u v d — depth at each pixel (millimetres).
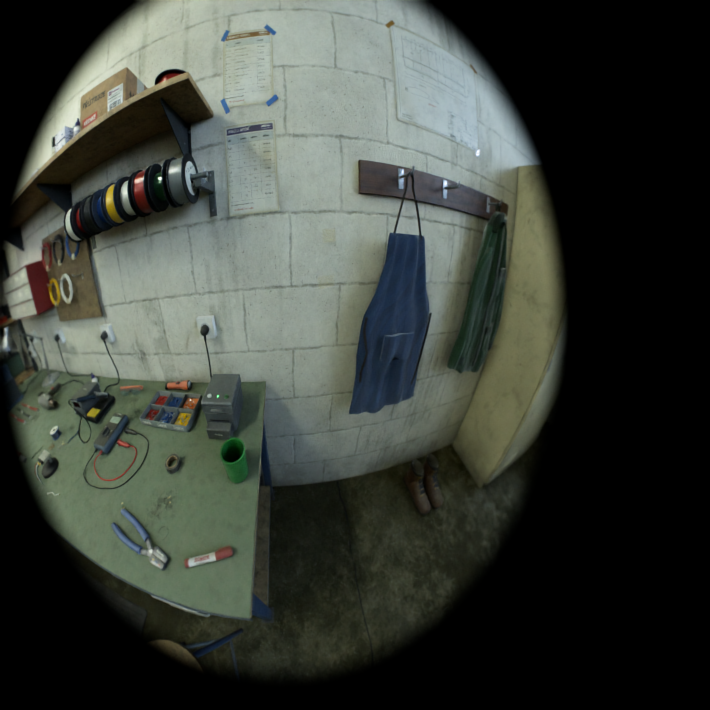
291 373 932
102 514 346
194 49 469
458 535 691
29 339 784
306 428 1059
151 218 685
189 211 688
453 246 736
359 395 864
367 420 1061
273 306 823
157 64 470
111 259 725
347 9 416
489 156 568
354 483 1215
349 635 481
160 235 710
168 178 488
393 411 1051
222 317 834
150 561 288
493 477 790
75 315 776
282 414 1018
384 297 721
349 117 585
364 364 797
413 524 870
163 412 738
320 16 436
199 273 769
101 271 739
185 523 399
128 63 441
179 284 781
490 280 664
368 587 656
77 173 533
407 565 686
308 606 630
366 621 517
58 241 622
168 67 483
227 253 748
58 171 429
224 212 697
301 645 474
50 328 830
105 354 892
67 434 537
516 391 684
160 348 880
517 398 670
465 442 1089
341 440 1107
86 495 371
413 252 652
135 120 434
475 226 697
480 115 505
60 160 383
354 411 902
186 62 486
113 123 392
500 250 590
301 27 458
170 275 767
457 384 1024
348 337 877
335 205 697
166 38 431
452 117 536
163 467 534
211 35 454
